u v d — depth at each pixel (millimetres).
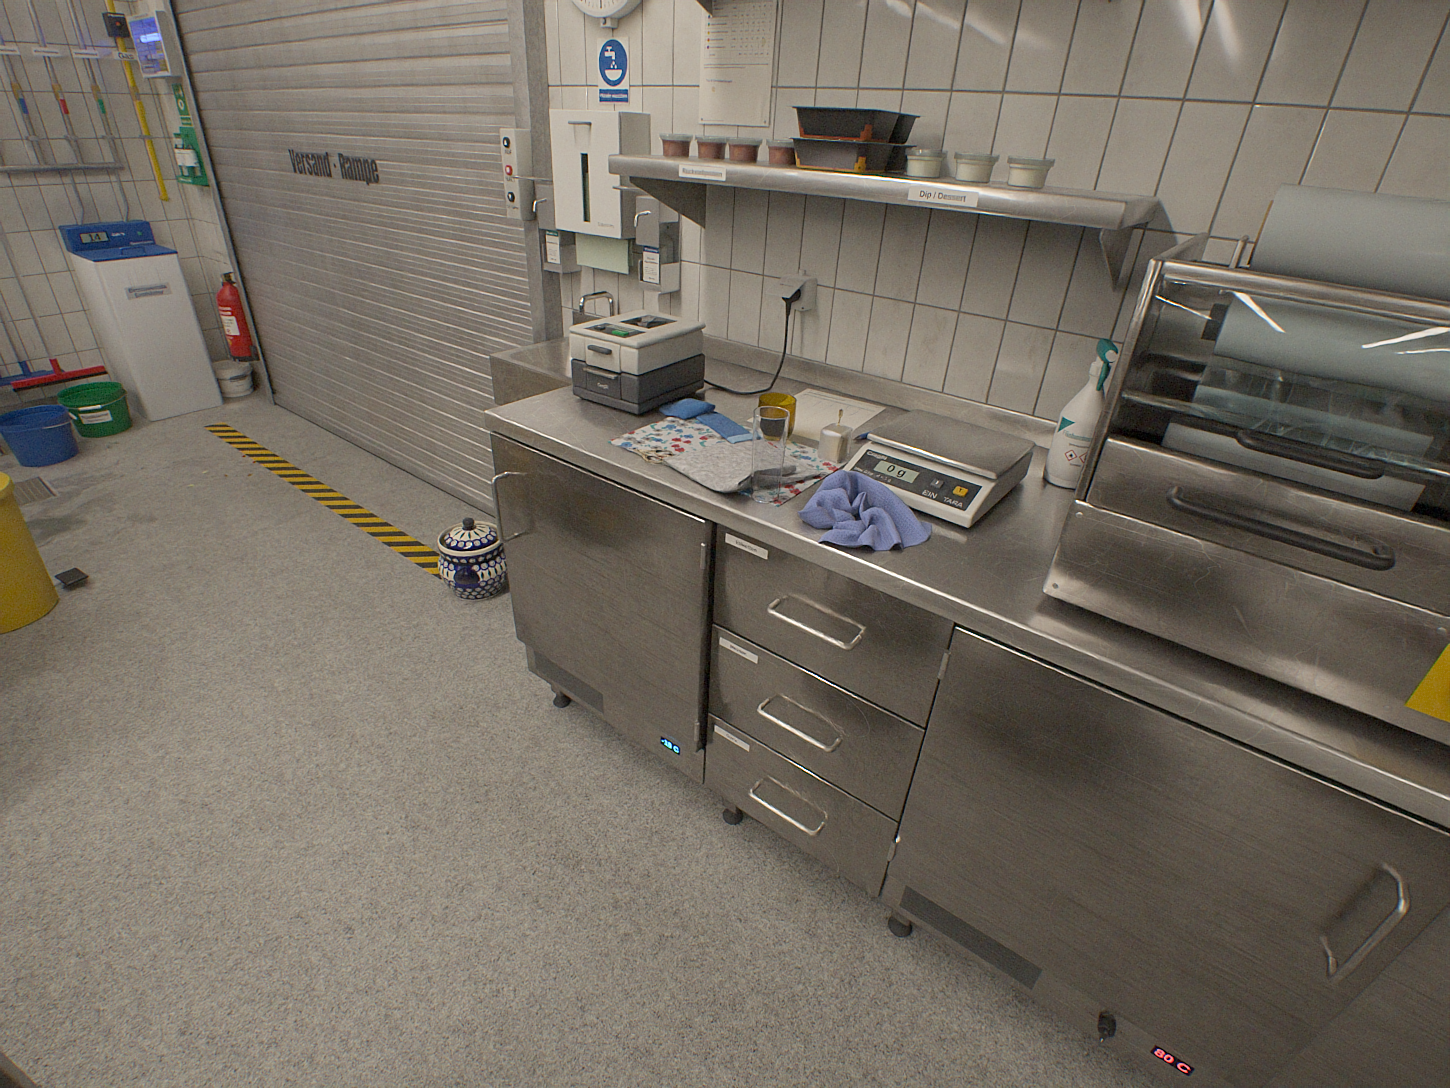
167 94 3462
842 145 1244
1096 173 1257
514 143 1930
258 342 3788
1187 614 850
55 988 1268
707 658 1408
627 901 1504
